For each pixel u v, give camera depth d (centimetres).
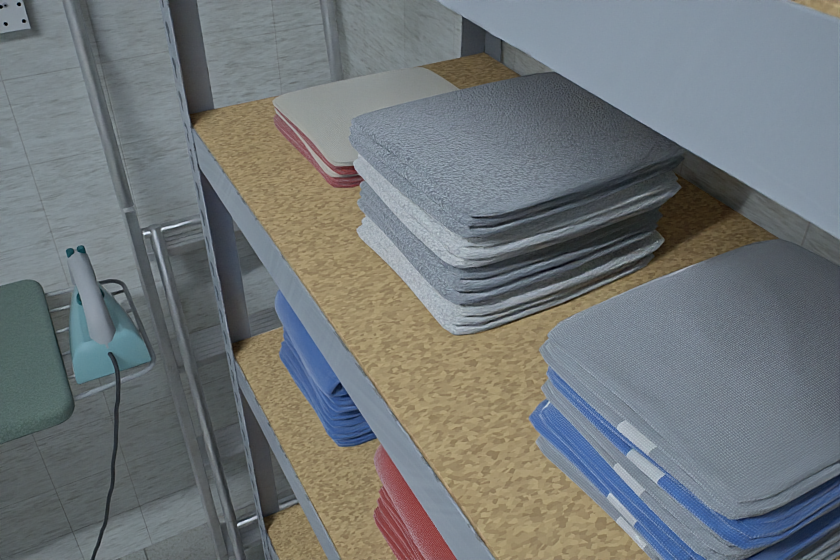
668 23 22.5
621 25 24.2
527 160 58.6
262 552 198.1
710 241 71.1
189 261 162.0
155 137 145.1
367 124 62.9
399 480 78.1
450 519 50.3
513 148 60.0
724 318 48.2
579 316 48.7
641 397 42.9
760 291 50.3
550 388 50.0
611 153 60.0
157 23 134.8
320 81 154.8
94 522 186.8
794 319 48.1
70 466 174.9
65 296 153.1
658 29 22.9
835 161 19.1
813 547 44.8
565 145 60.5
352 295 64.9
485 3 30.3
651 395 43.0
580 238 62.5
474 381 57.1
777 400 42.8
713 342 46.4
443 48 117.4
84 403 168.0
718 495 38.6
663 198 63.2
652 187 62.7
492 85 70.2
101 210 147.5
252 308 175.9
